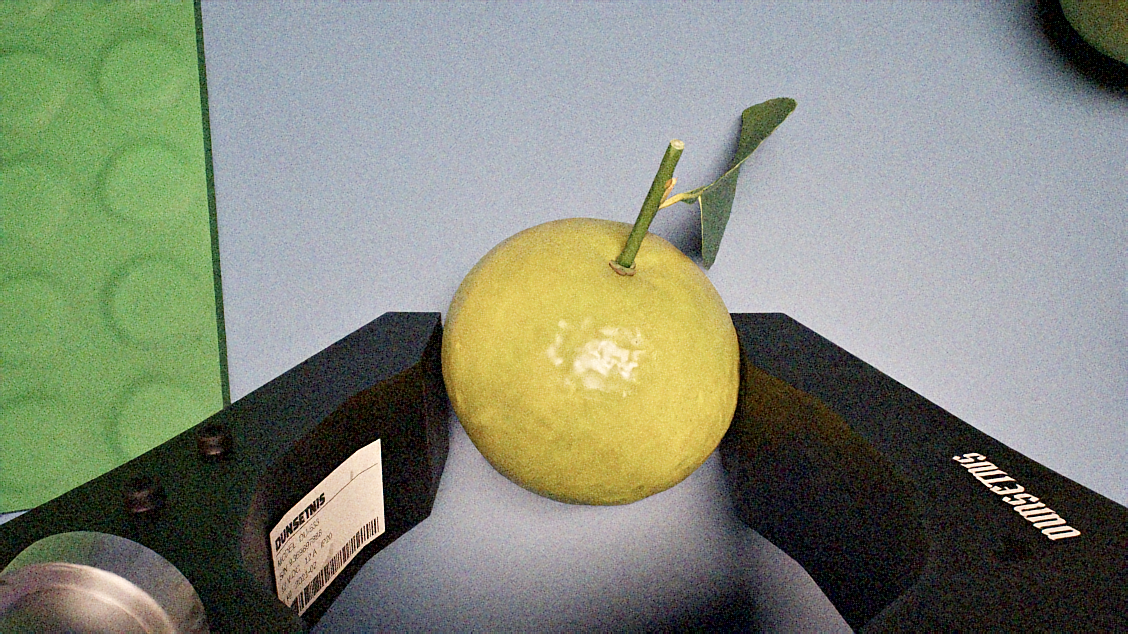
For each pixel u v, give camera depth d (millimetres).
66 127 160
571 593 150
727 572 151
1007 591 77
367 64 168
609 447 114
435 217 163
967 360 159
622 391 112
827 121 168
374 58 169
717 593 150
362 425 116
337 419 111
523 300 116
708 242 138
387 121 166
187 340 153
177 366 152
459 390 122
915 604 75
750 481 127
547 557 151
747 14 172
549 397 113
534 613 149
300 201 163
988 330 160
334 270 160
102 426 150
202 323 154
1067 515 87
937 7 173
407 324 136
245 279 160
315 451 106
